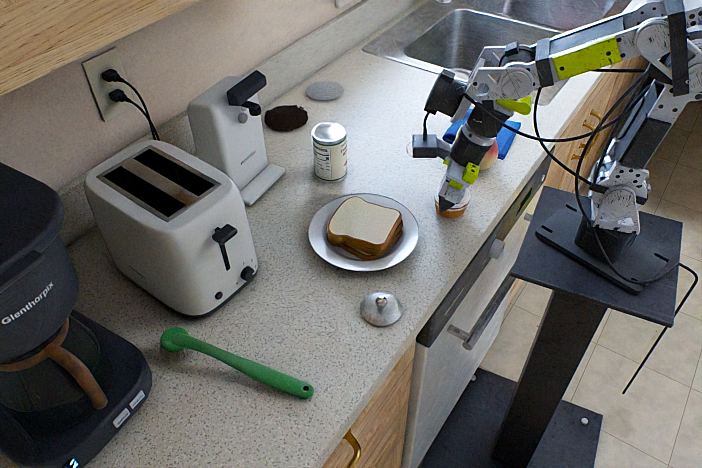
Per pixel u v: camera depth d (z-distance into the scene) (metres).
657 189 2.490
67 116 0.937
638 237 1.040
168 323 0.889
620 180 0.889
